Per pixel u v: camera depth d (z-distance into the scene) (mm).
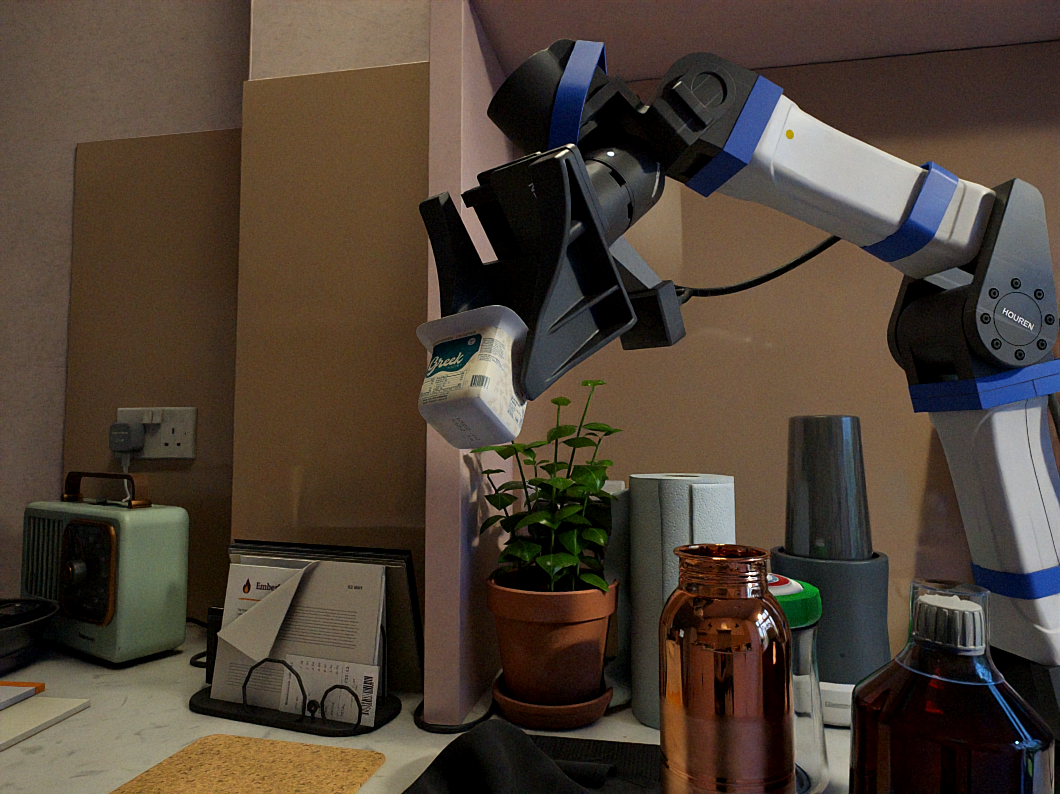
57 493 1209
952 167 925
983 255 471
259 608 794
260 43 1031
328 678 755
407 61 984
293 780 622
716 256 975
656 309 481
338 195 986
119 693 842
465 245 423
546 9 846
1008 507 479
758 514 943
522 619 735
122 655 921
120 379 1194
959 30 891
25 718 748
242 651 786
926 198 479
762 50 937
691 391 970
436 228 421
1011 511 479
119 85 1239
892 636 902
